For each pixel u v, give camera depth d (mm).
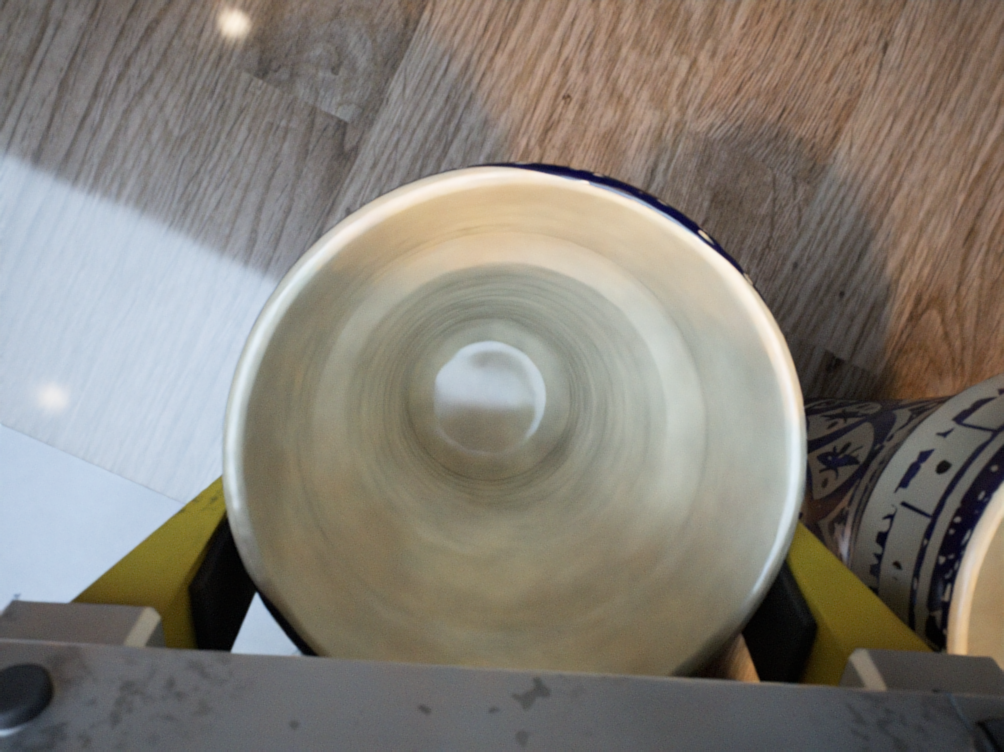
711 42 245
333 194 241
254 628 245
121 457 241
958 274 253
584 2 243
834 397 245
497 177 110
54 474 240
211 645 109
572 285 159
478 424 239
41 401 239
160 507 242
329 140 240
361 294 142
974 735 69
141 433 241
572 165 245
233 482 110
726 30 246
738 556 122
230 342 241
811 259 250
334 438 152
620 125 245
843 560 164
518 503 201
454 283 163
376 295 147
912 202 251
